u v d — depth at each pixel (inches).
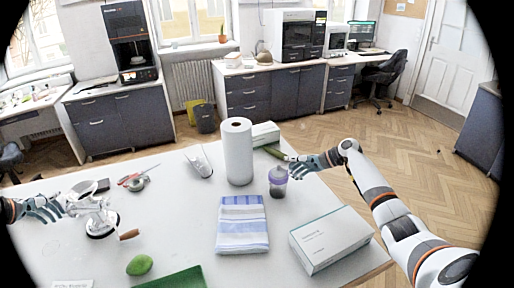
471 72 95.53
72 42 92.85
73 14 87.50
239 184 36.28
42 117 99.79
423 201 72.74
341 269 24.44
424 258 10.53
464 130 85.99
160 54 109.18
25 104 80.02
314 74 114.30
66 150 108.40
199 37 122.62
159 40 116.37
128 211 32.68
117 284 23.47
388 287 50.74
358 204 74.10
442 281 6.86
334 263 24.94
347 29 116.43
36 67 99.93
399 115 126.50
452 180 79.81
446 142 101.58
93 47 97.31
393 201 19.93
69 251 26.66
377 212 20.32
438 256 9.17
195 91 131.54
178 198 34.73
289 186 36.05
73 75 106.09
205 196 34.91
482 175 80.06
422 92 125.45
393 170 87.24
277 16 100.32
